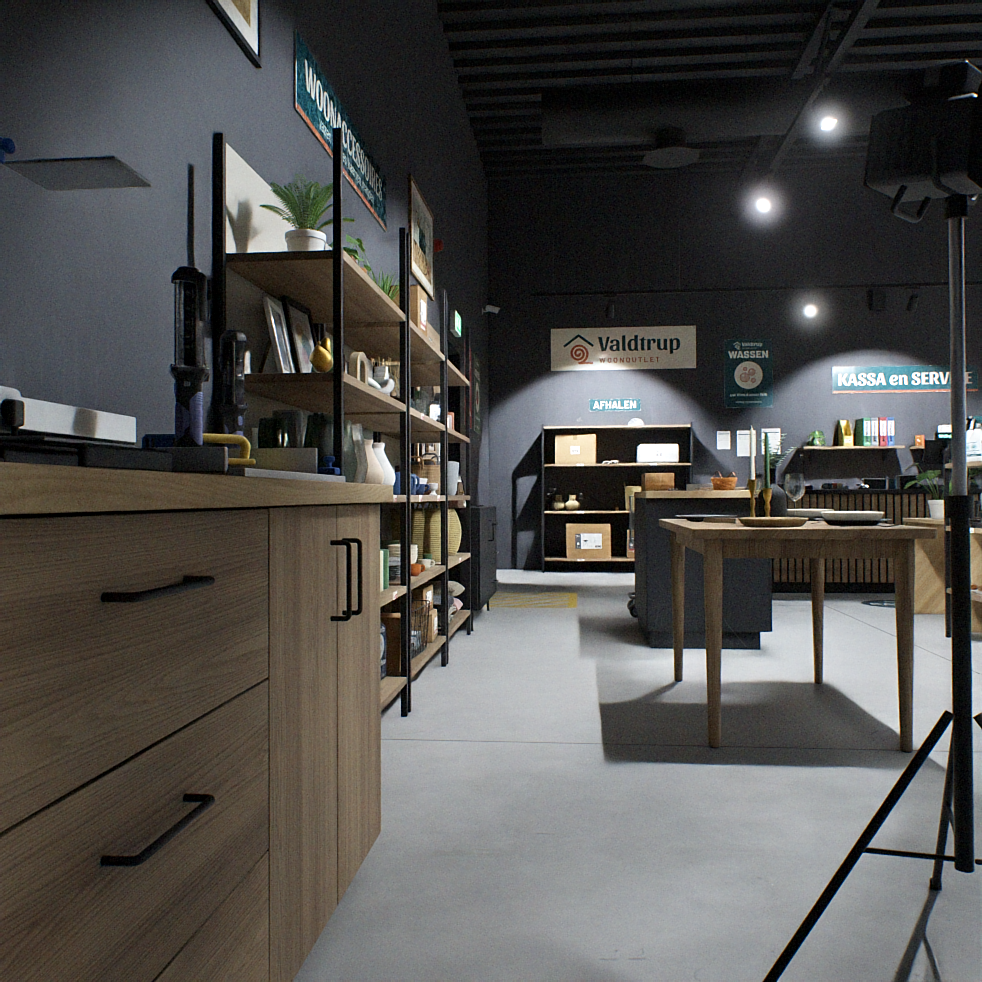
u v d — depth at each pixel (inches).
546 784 106.81
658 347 416.13
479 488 382.16
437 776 110.07
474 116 355.29
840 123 266.92
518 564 421.12
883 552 120.16
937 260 404.89
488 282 424.45
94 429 74.85
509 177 415.65
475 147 375.09
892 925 71.44
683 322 415.39
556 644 207.74
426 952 67.55
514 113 346.24
